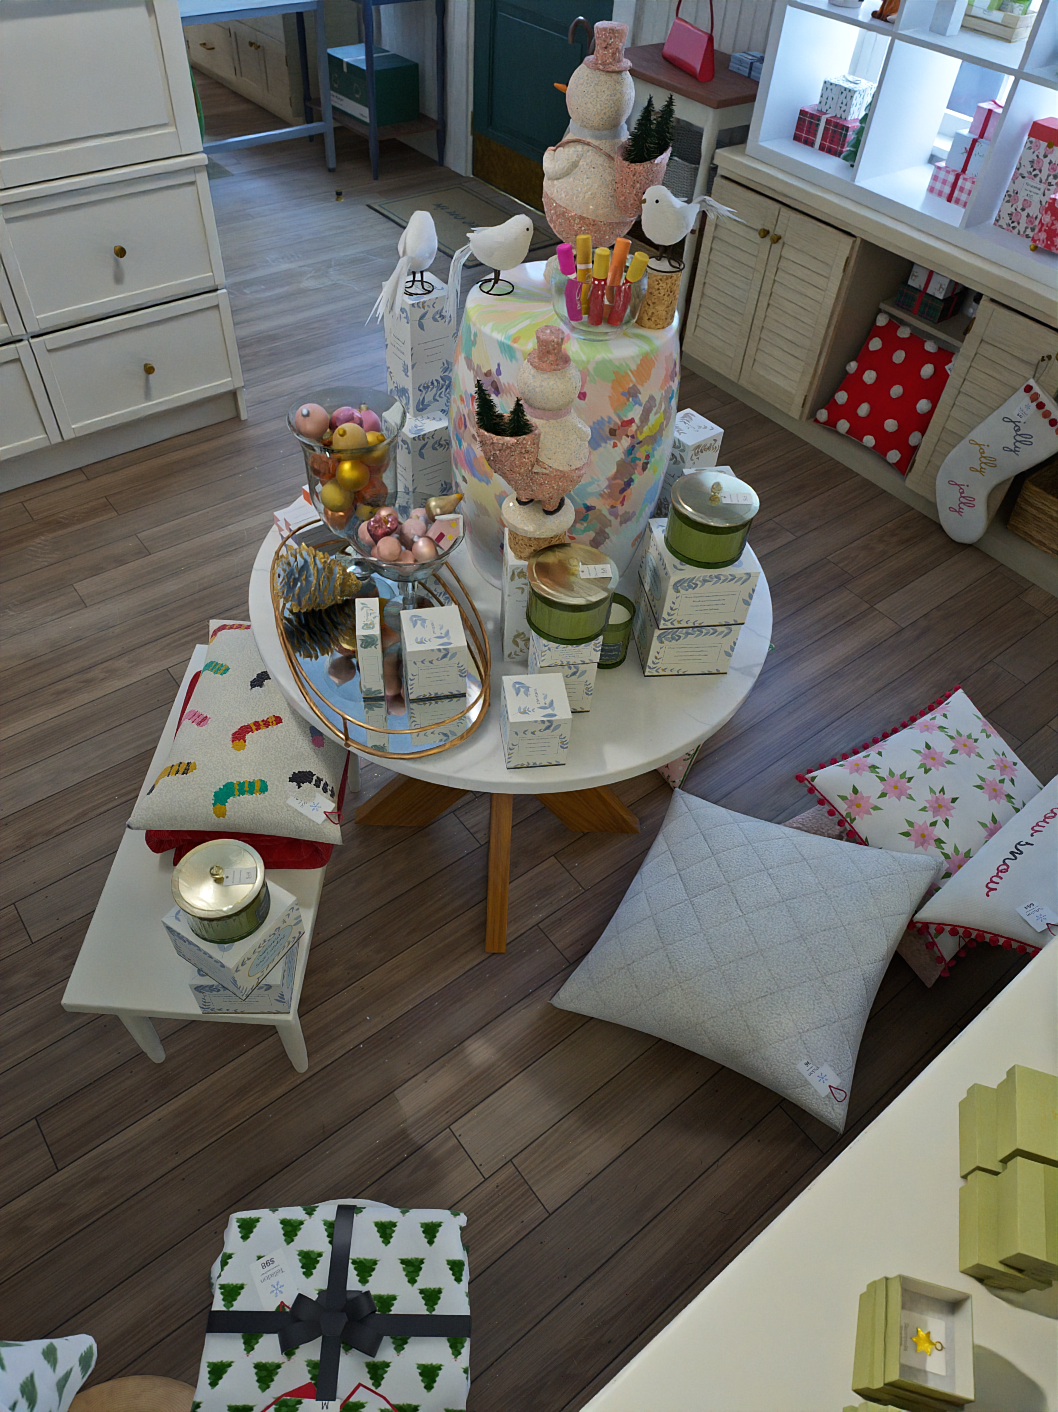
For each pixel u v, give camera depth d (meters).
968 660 2.468
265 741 1.413
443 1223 1.108
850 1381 0.791
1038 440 2.457
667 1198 1.553
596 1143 1.606
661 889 1.757
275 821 1.376
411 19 4.405
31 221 2.286
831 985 1.539
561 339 1.032
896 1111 0.948
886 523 2.854
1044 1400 0.788
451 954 1.826
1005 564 2.749
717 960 1.608
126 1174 1.528
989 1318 0.828
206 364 2.815
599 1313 1.437
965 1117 0.931
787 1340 0.809
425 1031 1.721
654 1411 0.770
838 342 2.932
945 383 2.786
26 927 1.810
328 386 3.196
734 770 2.174
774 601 2.581
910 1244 0.866
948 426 2.682
